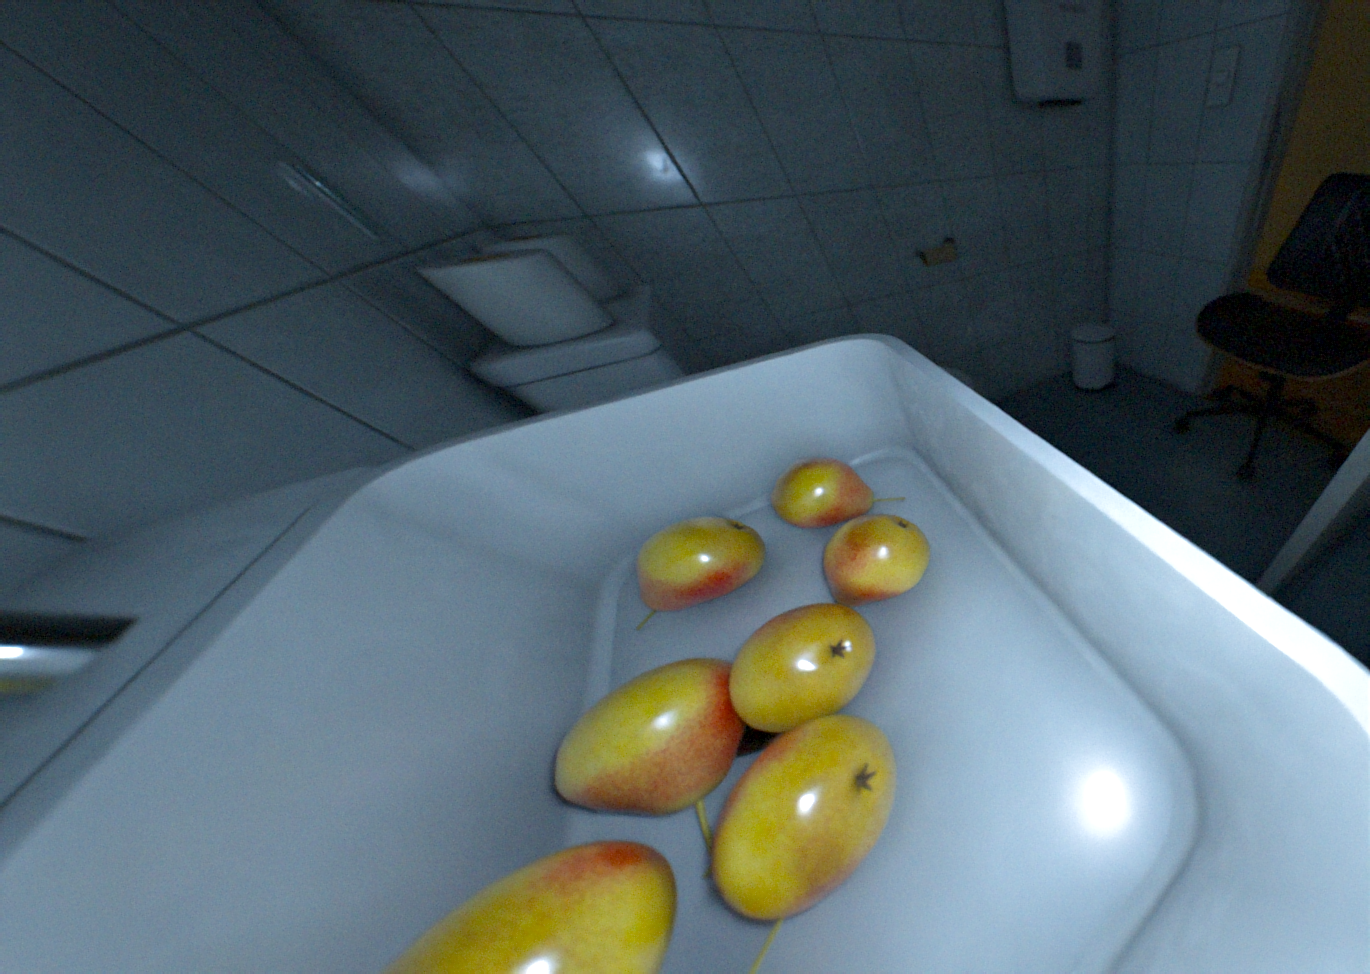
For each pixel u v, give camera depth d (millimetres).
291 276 337
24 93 253
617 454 276
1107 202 1521
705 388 290
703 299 950
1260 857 125
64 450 189
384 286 419
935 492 347
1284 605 937
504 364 449
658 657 242
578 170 740
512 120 671
